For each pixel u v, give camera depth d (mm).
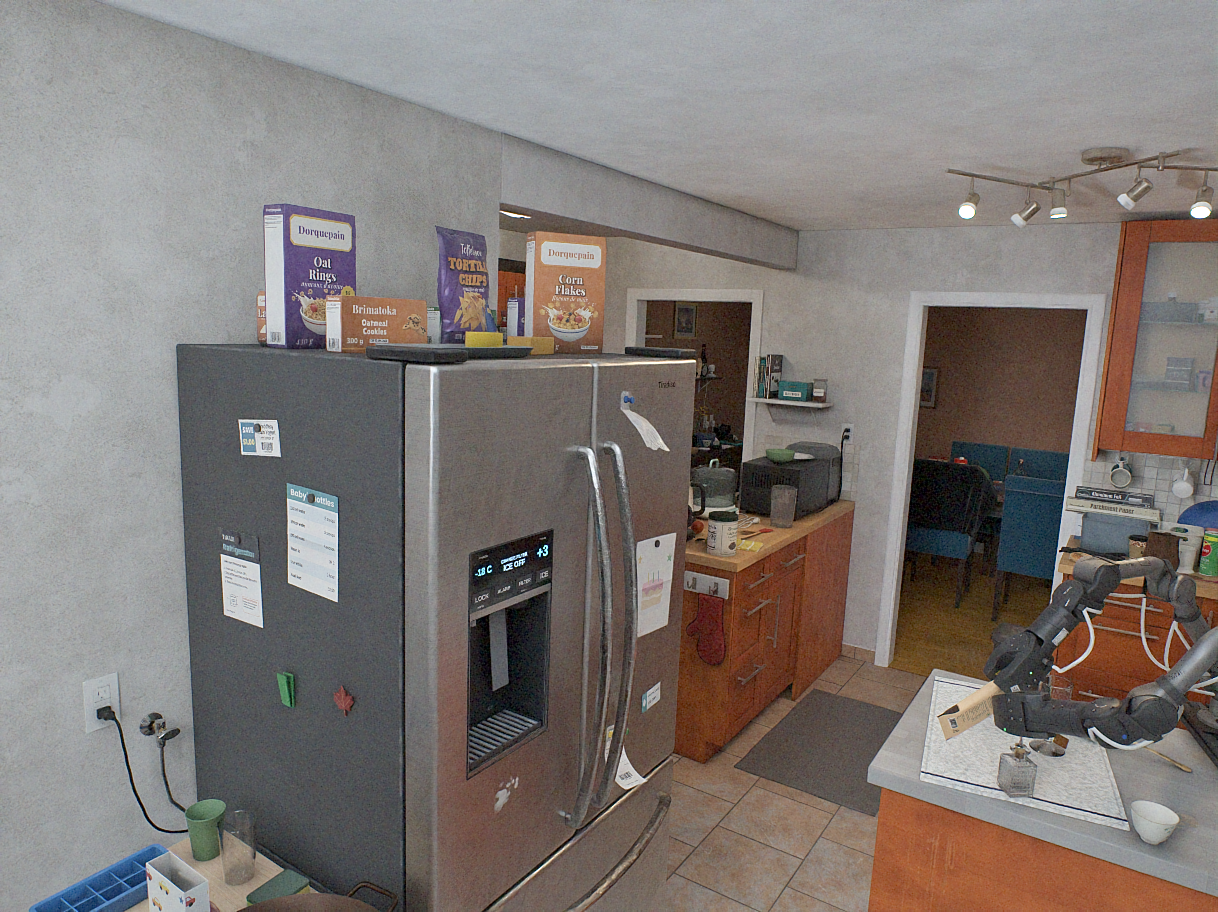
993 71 1725
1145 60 1609
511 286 4663
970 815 1633
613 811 1948
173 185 1682
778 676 3892
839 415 4560
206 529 1718
